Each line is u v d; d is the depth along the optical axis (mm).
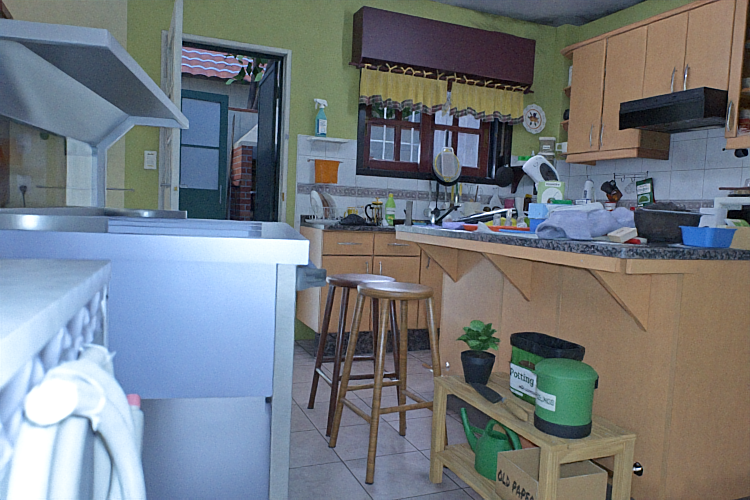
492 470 1823
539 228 1791
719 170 3597
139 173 3644
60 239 1047
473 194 4625
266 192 4466
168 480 1574
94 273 697
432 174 4315
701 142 3714
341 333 2446
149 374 1109
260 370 1151
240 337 1138
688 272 1609
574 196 4779
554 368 1544
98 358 629
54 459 507
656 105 3465
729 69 3244
